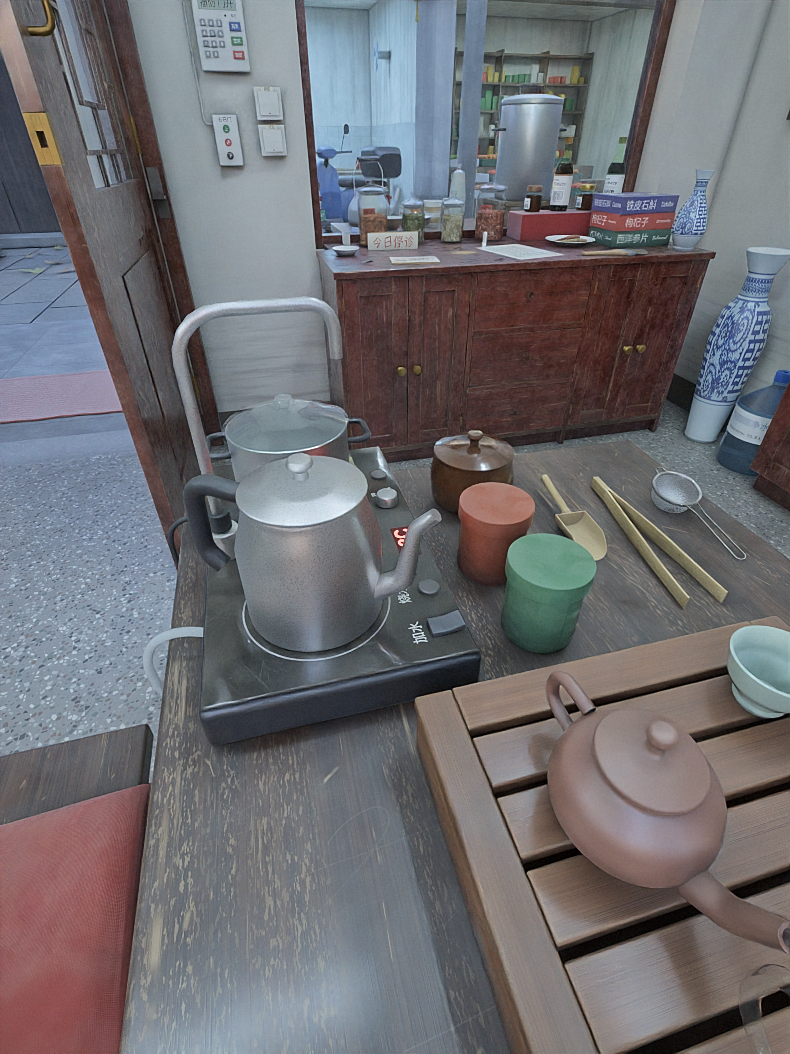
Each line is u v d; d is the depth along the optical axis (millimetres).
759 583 575
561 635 483
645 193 2133
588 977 256
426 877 346
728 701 383
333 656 425
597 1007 247
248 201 1908
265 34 1665
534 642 489
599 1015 245
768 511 1942
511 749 353
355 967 308
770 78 2013
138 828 595
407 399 2060
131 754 700
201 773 403
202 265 1987
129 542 1797
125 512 1943
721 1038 239
